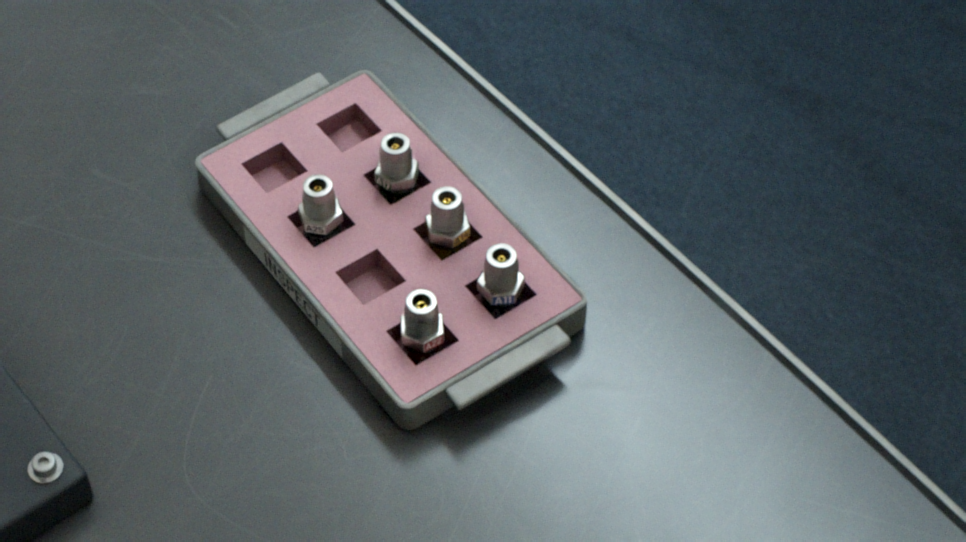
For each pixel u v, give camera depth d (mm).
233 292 891
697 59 2097
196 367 868
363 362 834
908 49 2075
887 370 1830
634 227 892
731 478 804
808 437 811
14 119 972
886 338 1852
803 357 1850
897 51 2074
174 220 921
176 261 906
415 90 954
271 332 875
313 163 906
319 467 830
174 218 921
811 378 836
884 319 1865
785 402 823
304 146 912
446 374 826
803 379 832
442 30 2163
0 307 901
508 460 821
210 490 829
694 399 829
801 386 827
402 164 876
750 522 790
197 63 982
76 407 862
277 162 925
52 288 904
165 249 911
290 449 837
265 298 887
